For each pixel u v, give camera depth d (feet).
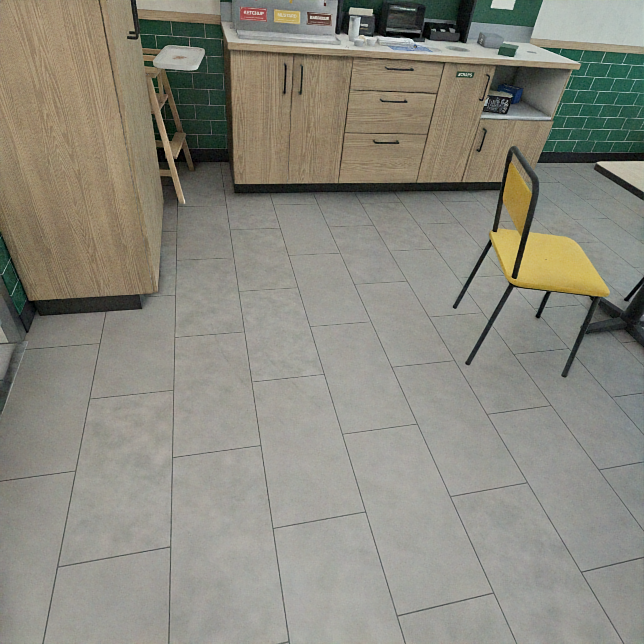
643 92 12.589
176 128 10.542
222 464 5.115
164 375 6.001
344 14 9.585
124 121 5.196
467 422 5.888
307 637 3.954
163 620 3.949
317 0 8.552
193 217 9.131
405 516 4.859
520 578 4.492
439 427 5.786
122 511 4.618
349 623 4.064
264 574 4.301
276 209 9.708
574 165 13.464
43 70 4.714
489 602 4.302
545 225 10.335
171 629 3.905
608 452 5.741
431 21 10.218
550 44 11.145
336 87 8.852
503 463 5.473
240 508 4.756
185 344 6.462
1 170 5.240
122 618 3.931
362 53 8.496
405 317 7.382
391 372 6.430
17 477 4.780
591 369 6.868
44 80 4.772
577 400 6.362
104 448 5.126
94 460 5.006
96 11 4.498
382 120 9.475
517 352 6.999
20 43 4.530
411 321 7.320
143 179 6.184
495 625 4.161
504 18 10.521
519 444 5.705
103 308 6.771
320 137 9.420
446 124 9.841
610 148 13.554
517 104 10.936
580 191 12.020
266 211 9.601
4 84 4.718
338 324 7.097
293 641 3.923
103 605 3.990
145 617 3.953
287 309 7.254
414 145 9.994
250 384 6.024
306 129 9.250
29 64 4.656
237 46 7.981
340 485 5.058
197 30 9.405
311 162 9.728
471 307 7.751
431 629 4.089
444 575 4.446
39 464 4.911
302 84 8.681
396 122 9.569
